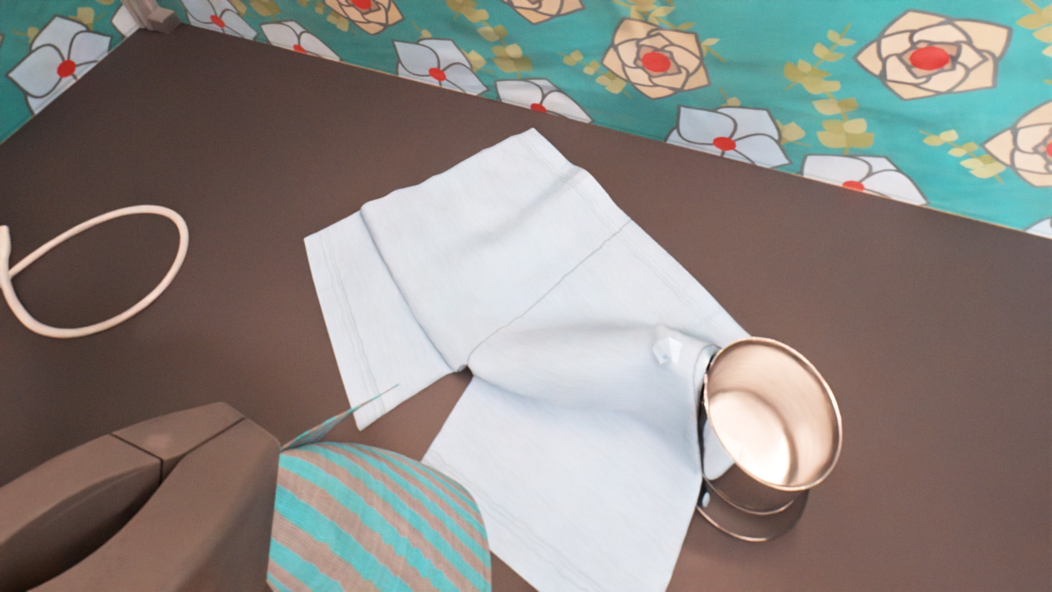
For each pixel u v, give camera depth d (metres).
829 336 0.539
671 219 0.632
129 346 0.564
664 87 0.645
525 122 0.738
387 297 0.582
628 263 0.595
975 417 0.488
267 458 0.195
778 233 0.614
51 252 0.641
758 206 0.638
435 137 0.728
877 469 0.466
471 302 0.566
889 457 0.472
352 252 0.618
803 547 0.435
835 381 0.513
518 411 0.504
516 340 0.512
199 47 0.872
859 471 0.466
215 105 0.786
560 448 0.483
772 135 0.637
